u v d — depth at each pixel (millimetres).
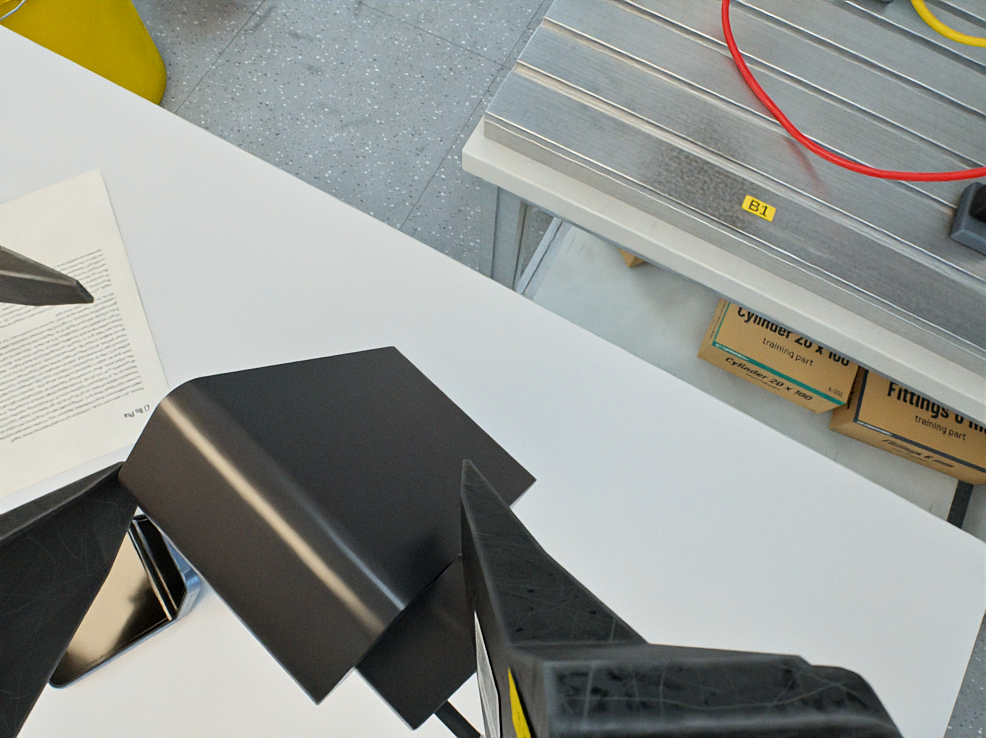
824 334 496
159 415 110
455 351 430
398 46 1522
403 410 155
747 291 494
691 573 399
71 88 471
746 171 485
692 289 1173
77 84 472
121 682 368
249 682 372
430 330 433
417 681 115
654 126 489
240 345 425
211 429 109
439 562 117
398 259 445
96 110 467
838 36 517
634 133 483
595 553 400
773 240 464
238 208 450
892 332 484
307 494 109
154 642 375
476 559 92
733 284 495
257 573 107
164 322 426
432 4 1559
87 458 400
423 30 1537
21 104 466
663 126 486
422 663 114
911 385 499
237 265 439
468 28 1544
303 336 428
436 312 436
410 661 114
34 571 98
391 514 119
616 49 503
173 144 462
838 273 460
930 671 389
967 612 399
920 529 412
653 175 474
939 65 514
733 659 51
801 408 1123
